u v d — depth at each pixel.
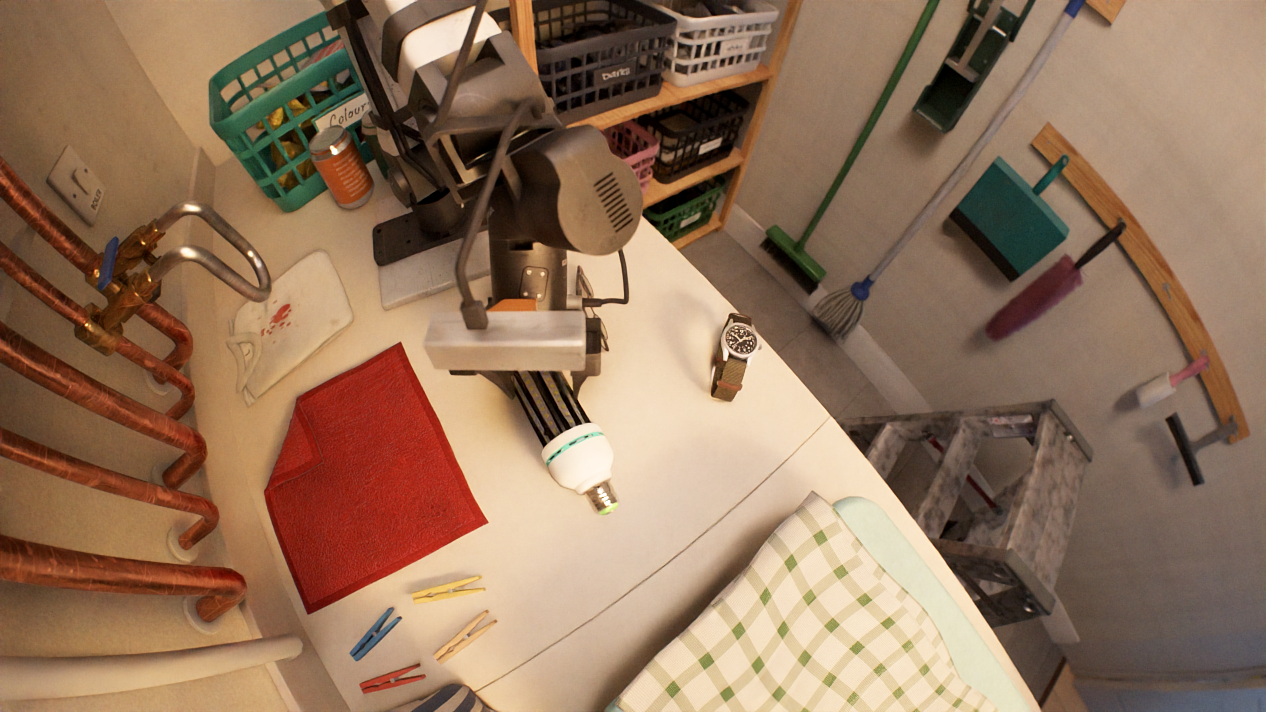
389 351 0.430
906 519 0.381
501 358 0.223
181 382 0.248
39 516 0.084
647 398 0.430
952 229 0.899
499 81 0.213
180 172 0.451
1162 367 0.465
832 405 1.415
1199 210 0.275
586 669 0.313
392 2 0.170
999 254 0.762
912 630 0.256
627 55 0.757
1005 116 0.573
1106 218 0.491
